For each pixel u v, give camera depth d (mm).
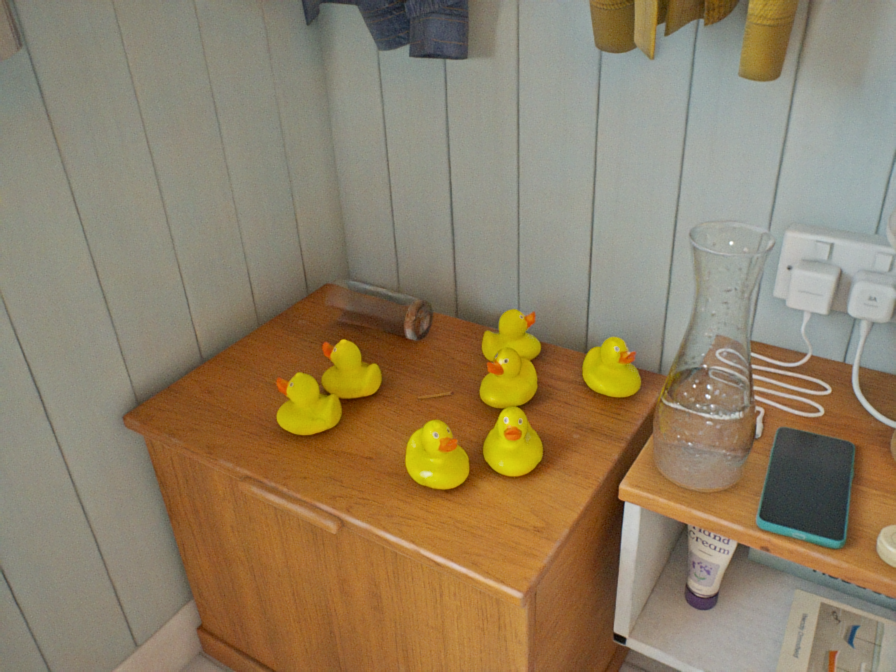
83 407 960
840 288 883
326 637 1006
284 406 945
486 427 938
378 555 852
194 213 1032
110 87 888
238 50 1028
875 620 881
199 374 1064
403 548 792
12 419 885
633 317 1083
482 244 1164
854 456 807
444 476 832
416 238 1228
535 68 991
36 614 975
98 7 854
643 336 1089
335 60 1153
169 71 948
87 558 1021
